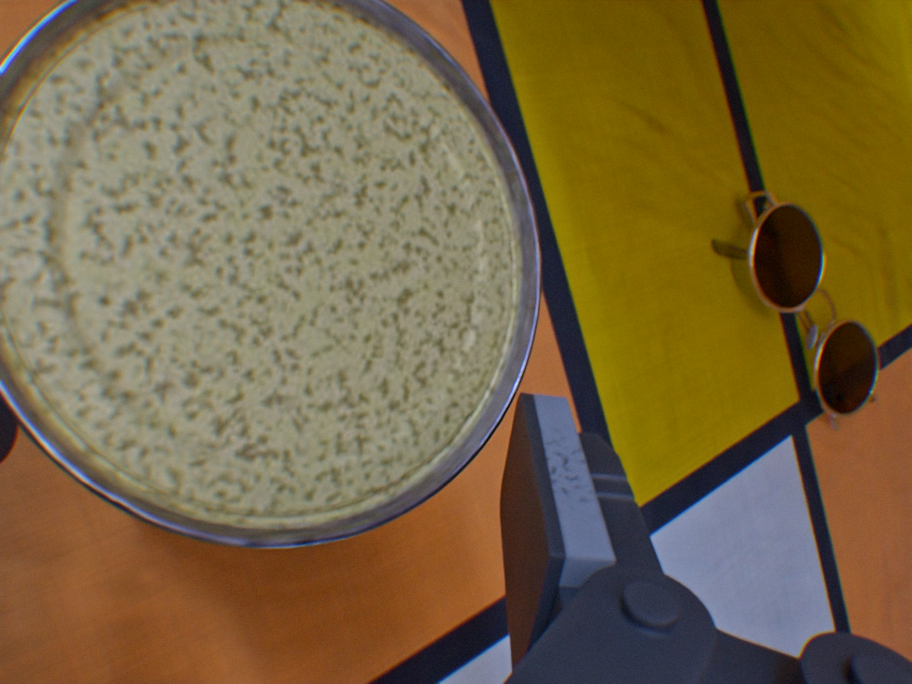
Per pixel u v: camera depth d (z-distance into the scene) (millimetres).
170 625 169
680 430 282
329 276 87
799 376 335
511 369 100
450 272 97
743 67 328
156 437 74
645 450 269
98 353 72
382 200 92
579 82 264
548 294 247
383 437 89
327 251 87
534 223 102
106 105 74
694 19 309
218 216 80
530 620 69
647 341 274
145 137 76
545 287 246
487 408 98
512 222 104
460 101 100
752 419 310
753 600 302
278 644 184
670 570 273
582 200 260
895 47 429
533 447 81
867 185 391
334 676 192
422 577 210
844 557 347
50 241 69
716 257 304
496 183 104
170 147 77
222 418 78
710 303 299
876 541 367
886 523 375
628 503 80
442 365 95
